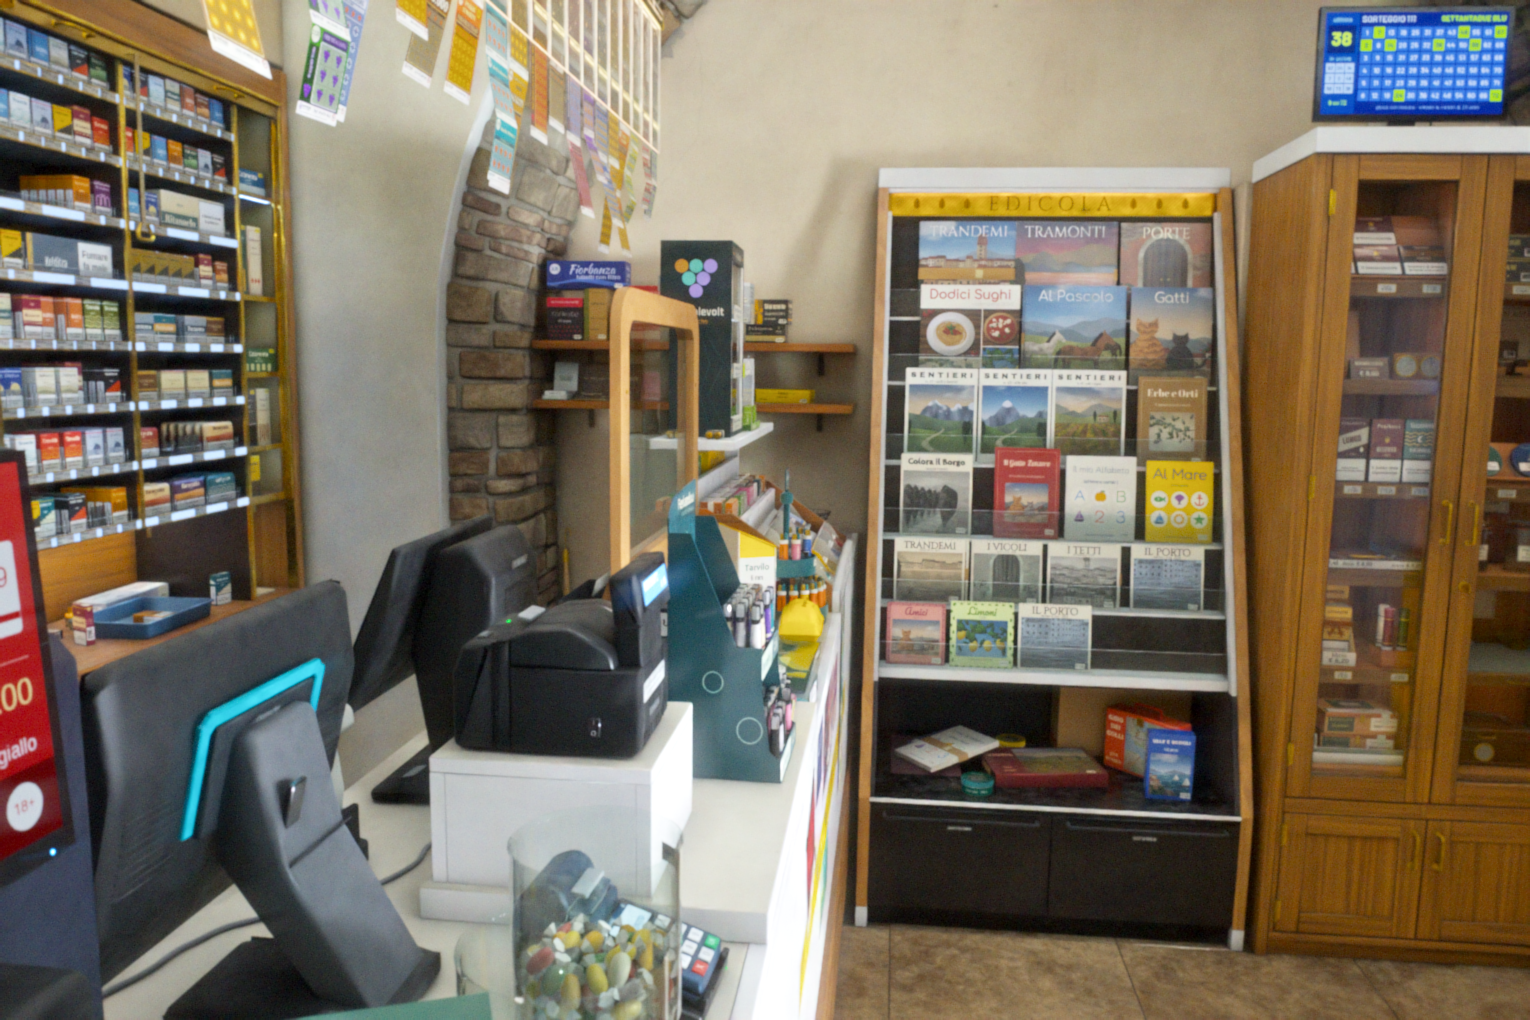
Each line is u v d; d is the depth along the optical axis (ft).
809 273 12.316
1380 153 9.114
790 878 4.437
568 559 12.991
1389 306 10.638
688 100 12.230
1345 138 9.056
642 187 12.408
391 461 11.292
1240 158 11.648
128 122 9.432
